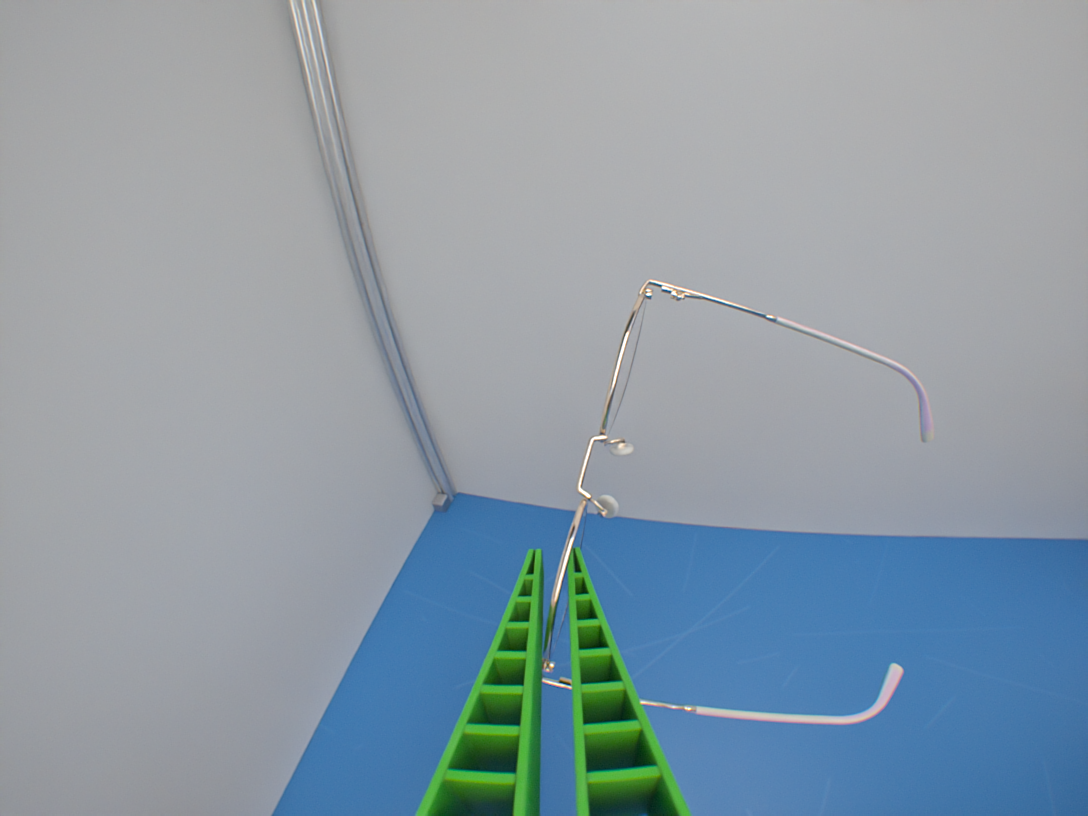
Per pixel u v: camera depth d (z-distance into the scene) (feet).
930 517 1.169
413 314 1.222
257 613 0.790
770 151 0.685
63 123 0.295
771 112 0.629
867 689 0.864
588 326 1.102
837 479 1.191
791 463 1.206
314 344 0.989
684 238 0.877
